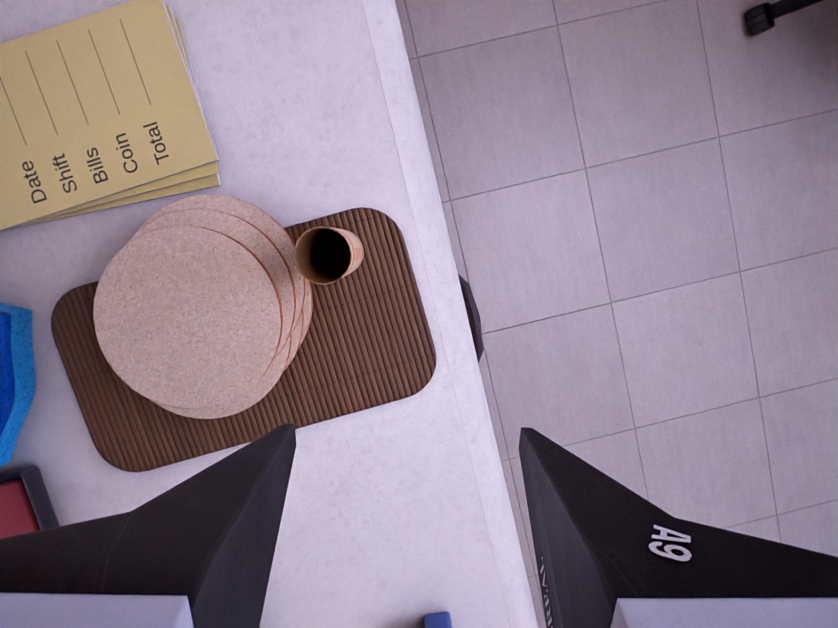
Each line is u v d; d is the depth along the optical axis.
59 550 0.077
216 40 0.326
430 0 1.185
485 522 0.374
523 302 1.282
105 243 0.339
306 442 0.361
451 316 0.356
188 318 0.307
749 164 1.260
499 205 1.249
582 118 1.231
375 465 0.365
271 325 0.310
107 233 0.338
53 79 0.317
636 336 1.304
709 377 1.326
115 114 0.321
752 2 1.213
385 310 0.348
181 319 0.307
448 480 0.369
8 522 0.346
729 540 0.084
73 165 0.323
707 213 1.272
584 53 1.213
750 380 1.331
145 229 0.306
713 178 1.261
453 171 1.235
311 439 0.361
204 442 0.354
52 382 0.349
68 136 0.321
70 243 0.338
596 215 1.262
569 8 1.199
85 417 0.349
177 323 0.307
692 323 1.306
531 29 1.201
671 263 1.284
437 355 0.357
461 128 1.223
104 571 0.073
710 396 1.332
